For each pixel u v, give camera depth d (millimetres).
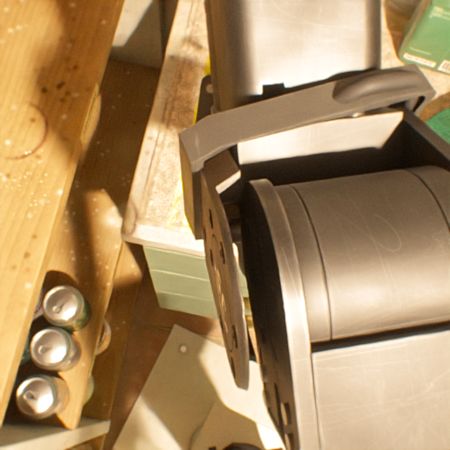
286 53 188
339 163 191
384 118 188
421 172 159
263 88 211
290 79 191
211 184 165
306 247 140
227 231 143
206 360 1490
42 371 978
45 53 669
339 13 186
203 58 741
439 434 143
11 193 613
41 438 757
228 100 199
